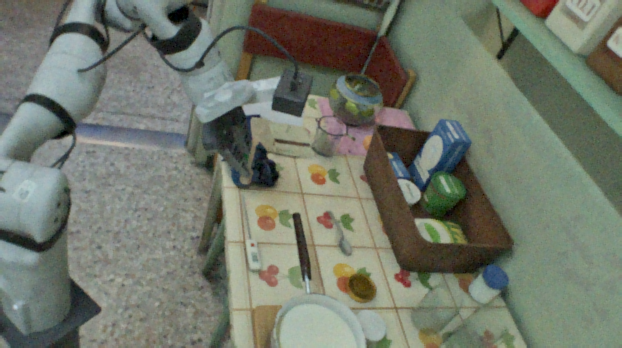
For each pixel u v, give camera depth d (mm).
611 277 899
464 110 1362
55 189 602
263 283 953
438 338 994
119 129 2179
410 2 1708
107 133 2137
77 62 707
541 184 1076
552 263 1028
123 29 839
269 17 1653
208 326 1646
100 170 1981
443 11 1506
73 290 848
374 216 1199
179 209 1968
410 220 1039
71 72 694
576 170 992
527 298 1084
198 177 2130
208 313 1680
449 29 1467
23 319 735
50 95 668
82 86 700
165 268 1753
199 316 1662
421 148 1327
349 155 1348
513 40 1202
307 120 1404
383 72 1727
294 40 1737
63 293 759
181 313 1648
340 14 1763
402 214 1077
